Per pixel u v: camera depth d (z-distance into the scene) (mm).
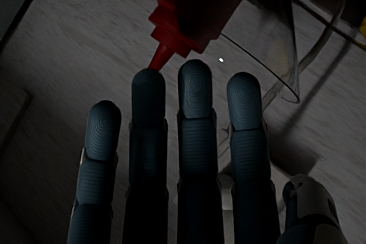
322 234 97
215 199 156
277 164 375
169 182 421
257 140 159
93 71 490
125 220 149
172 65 442
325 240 95
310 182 141
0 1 523
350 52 360
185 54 295
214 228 145
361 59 354
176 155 423
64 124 497
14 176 523
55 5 543
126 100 461
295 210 125
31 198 503
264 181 156
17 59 559
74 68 505
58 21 534
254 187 153
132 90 157
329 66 367
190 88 161
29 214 500
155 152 158
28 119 527
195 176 162
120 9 488
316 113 366
